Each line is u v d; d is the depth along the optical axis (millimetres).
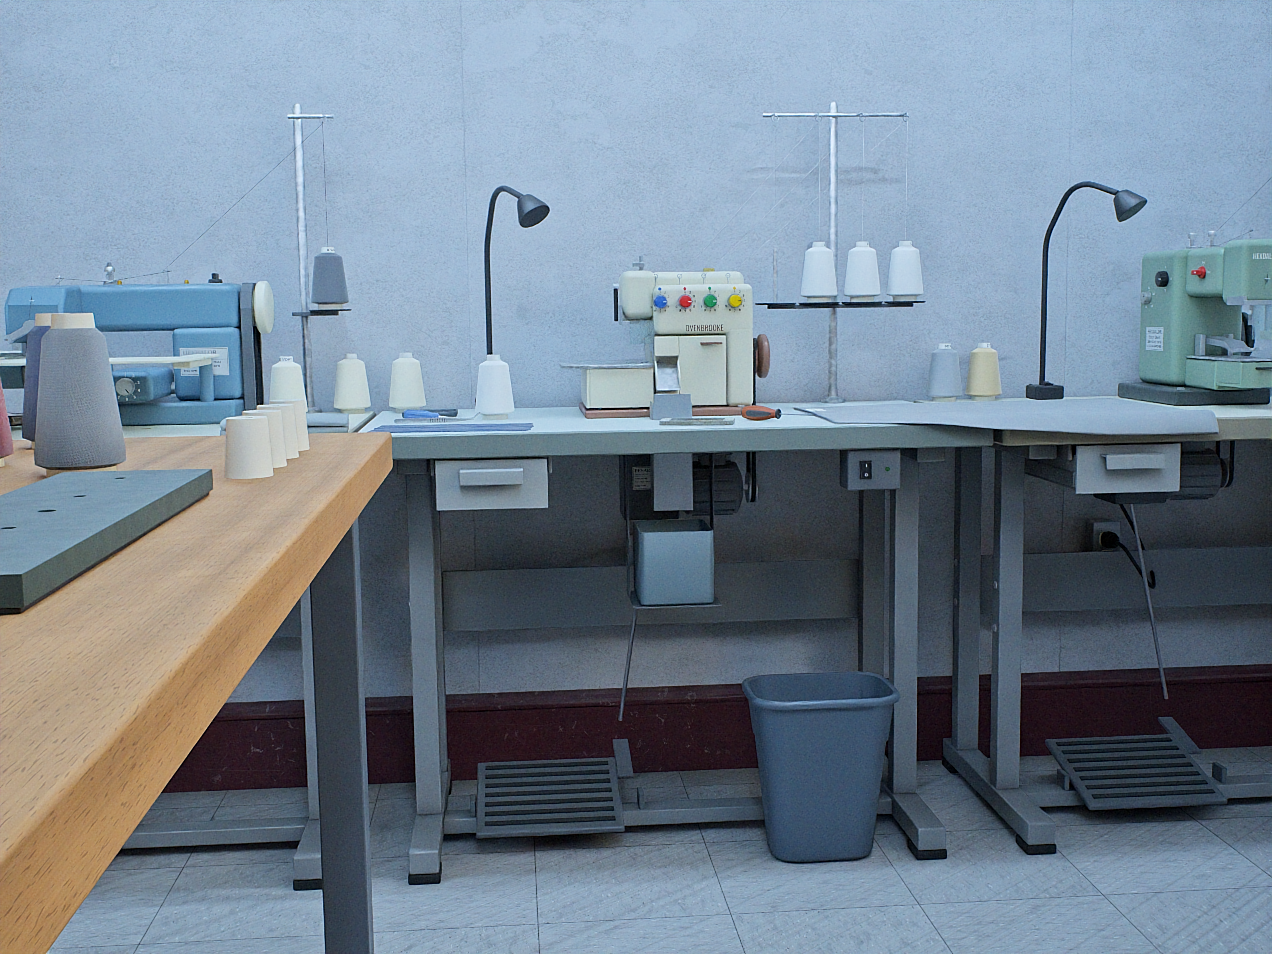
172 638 500
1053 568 2901
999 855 2496
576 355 2867
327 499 859
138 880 2440
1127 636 3038
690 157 2841
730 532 2936
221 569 631
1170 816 2671
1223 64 2914
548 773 2663
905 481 2576
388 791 2870
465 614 2807
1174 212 2940
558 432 2307
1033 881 2383
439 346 2841
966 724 2887
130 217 2761
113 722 399
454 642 2912
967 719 2886
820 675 2572
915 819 2513
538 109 2805
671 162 2839
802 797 2438
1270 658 3072
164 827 2549
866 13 2839
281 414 1085
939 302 2919
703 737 2965
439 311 2833
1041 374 2894
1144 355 2850
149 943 2197
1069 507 2994
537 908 2326
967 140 2886
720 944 2166
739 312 2589
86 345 975
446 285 2828
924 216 2896
